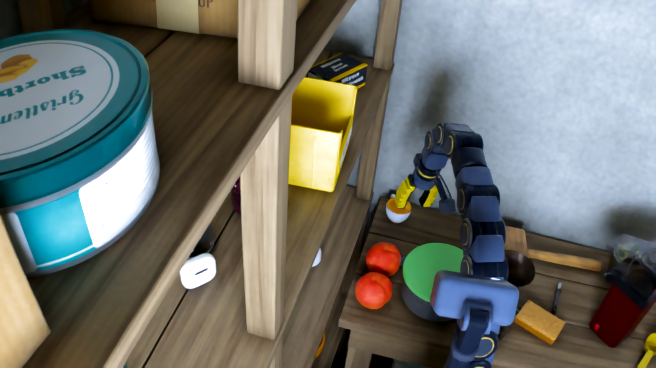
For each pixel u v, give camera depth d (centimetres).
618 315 119.5
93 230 33.4
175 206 38.4
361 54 136.5
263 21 46.4
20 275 25.9
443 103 138.4
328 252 141.9
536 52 123.1
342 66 120.6
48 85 34.8
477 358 85.8
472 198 86.3
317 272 136.7
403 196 115.8
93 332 30.1
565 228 150.7
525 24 119.8
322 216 93.6
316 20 61.7
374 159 148.2
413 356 130.6
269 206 59.4
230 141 44.2
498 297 65.4
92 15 58.7
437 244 135.3
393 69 134.3
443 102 138.3
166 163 41.7
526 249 140.7
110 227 34.6
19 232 30.1
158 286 33.6
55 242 31.8
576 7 113.6
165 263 34.6
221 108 47.5
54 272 33.0
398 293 134.9
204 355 72.1
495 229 84.8
